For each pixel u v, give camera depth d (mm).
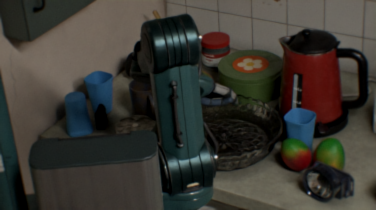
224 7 2419
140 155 1310
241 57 2258
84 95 2096
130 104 2234
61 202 1338
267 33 2384
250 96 2174
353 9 2208
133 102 2131
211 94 1793
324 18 2265
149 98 2094
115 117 2182
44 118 2165
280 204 1825
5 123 1331
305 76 1980
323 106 2010
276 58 2239
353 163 1937
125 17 2384
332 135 2041
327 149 1857
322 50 1954
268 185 1886
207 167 1498
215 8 2438
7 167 1364
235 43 2460
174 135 1469
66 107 2090
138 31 2458
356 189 1853
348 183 1816
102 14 2286
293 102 2022
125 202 1343
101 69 2337
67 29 2169
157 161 1330
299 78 1988
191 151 1487
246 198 1859
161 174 1501
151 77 1456
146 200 1344
